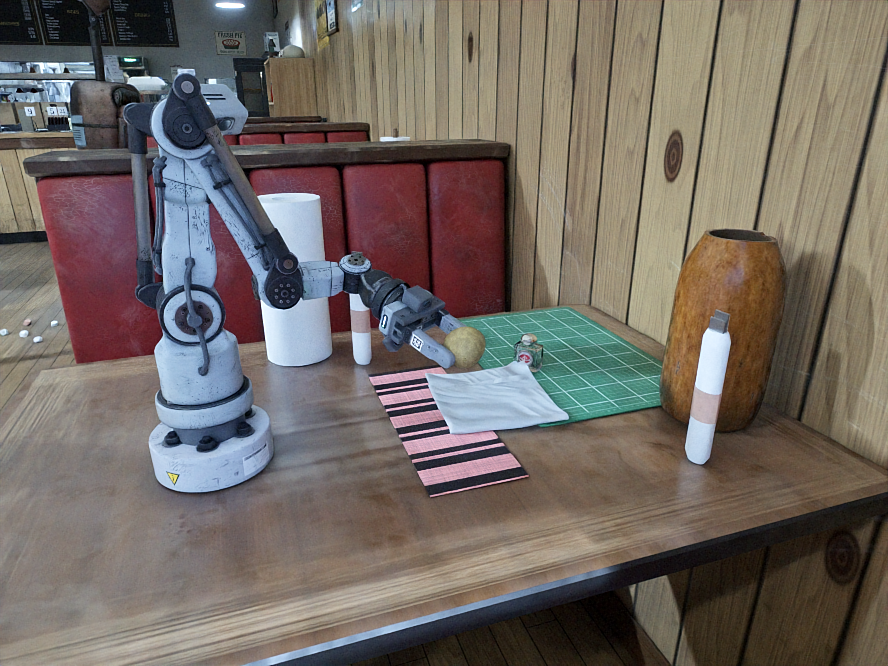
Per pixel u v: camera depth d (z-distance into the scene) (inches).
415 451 30.71
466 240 65.33
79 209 53.18
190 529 25.39
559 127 54.53
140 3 296.37
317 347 41.14
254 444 28.47
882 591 30.27
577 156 52.26
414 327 27.30
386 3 104.59
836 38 29.01
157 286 27.74
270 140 123.22
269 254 27.02
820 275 31.39
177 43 306.97
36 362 115.65
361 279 29.33
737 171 35.75
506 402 35.30
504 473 28.83
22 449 31.40
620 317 49.08
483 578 22.64
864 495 27.15
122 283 55.84
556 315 49.79
